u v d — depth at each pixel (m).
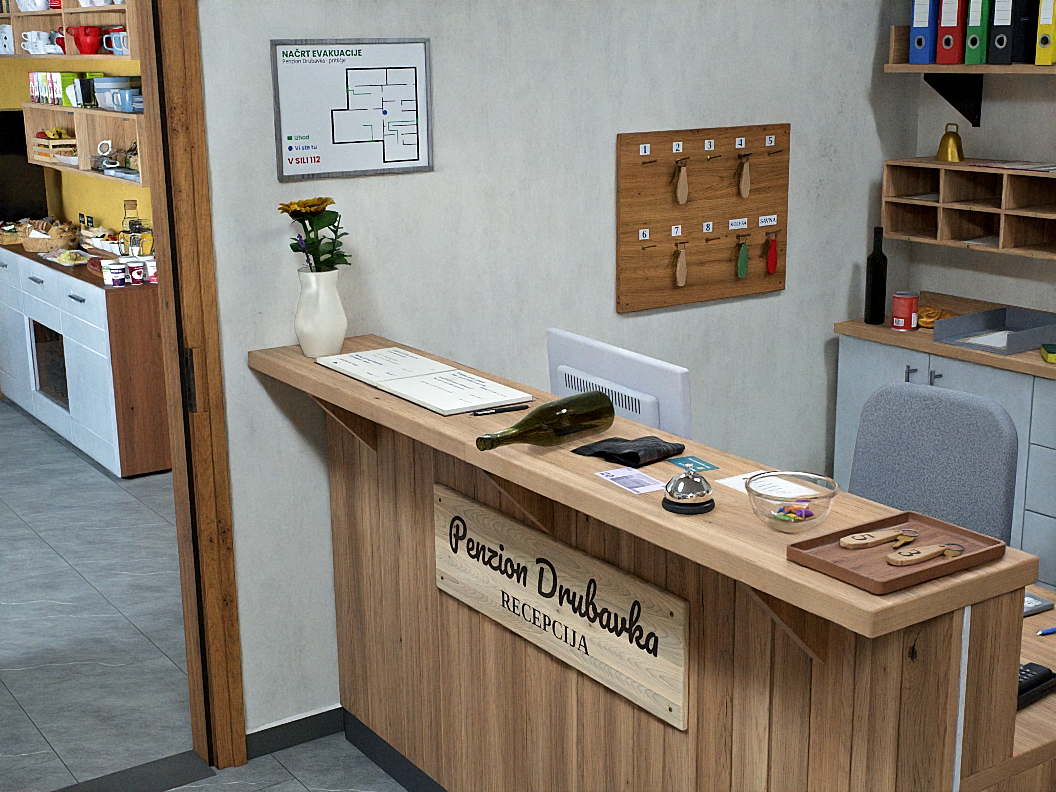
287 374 3.255
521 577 2.869
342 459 3.518
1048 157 4.214
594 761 2.777
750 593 2.098
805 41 4.252
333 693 3.774
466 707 3.177
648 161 3.984
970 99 4.363
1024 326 4.316
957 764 2.039
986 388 4.052
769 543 2.084
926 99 4.551
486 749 3.130
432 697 3.307
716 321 4.275
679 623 2.459
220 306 3.382
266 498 3.550
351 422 3.303
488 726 3.107
